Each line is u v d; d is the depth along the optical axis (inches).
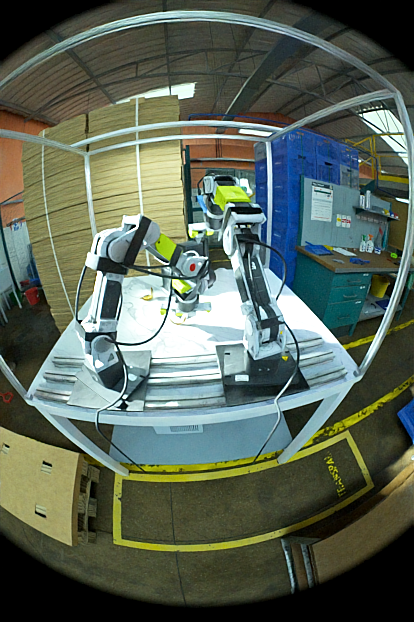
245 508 24.98
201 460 30.99
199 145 163.75
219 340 25.18
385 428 32.09
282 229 79.21
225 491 29.68
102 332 15.43
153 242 15.81
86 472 27.16
